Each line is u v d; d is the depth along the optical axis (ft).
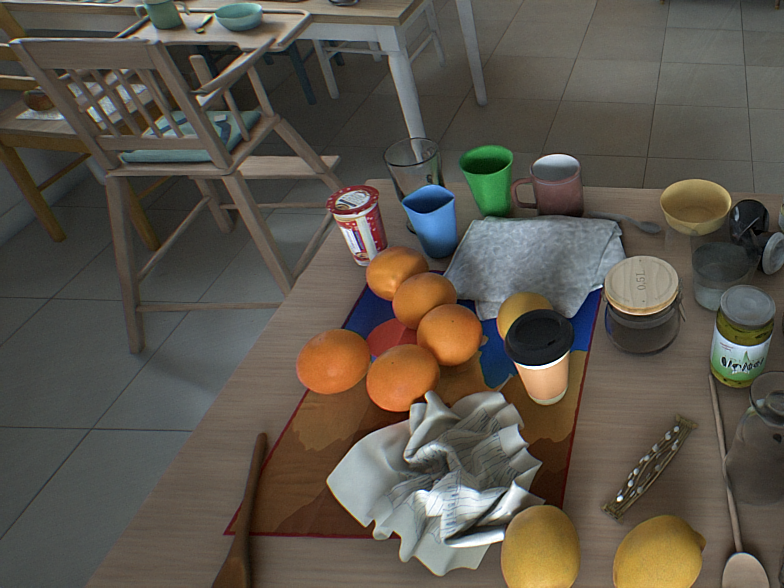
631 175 9.107
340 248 3.468
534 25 12.793
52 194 8.138
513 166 9.158
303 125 9.745
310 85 10.058
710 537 2.386
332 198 3.215
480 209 3.668
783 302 3.296
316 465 2.534
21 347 6.499
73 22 7.178
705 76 11.452
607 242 3.435
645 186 8.927
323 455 2.566
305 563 2.263
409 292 2.923
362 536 2.337
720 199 3.793
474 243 3.416
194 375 6.324
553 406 2.776
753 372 2.802
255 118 6.358
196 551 2.280
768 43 12.603
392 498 2.341
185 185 8.553
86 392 6.139
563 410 2.763
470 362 2.916
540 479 2.526
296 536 2.327
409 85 7.627
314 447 2.591
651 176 9.110
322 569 2.251
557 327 2.641
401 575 2.246
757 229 3.460
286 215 8.170
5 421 5.882
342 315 3.116
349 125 9.795
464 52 11.782
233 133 6.111
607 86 11.030
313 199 8.434
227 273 7.373
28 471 5.535
